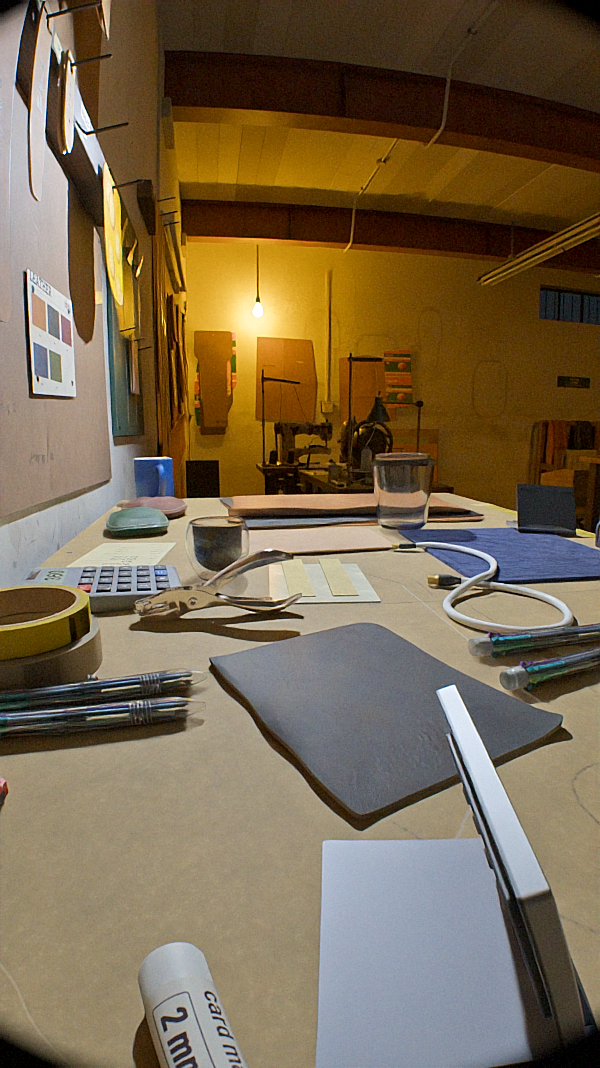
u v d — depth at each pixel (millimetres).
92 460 934
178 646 363
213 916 153
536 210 4204
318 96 2494
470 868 167
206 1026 103
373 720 265
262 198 4148
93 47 832
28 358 602
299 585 496
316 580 516
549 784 213
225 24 2105
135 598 434
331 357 5368
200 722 267
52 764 228
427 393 5601
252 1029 116
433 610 434
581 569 541
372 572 551
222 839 187
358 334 5367
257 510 843
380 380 5487
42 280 636
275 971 134
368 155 3415
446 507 870
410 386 5538
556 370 5788
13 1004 116
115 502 1175
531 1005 115
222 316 5123
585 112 2661
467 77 2479
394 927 146
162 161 2402
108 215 825
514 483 5964
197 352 5126
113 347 1123
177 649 358
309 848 183
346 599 458
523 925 97
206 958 138
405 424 5627
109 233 835
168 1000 109
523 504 747
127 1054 106
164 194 2547
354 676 313
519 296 5558
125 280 1275
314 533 747
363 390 5475
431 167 3560
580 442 5773
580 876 163
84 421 880
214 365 5174
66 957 135
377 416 2199
